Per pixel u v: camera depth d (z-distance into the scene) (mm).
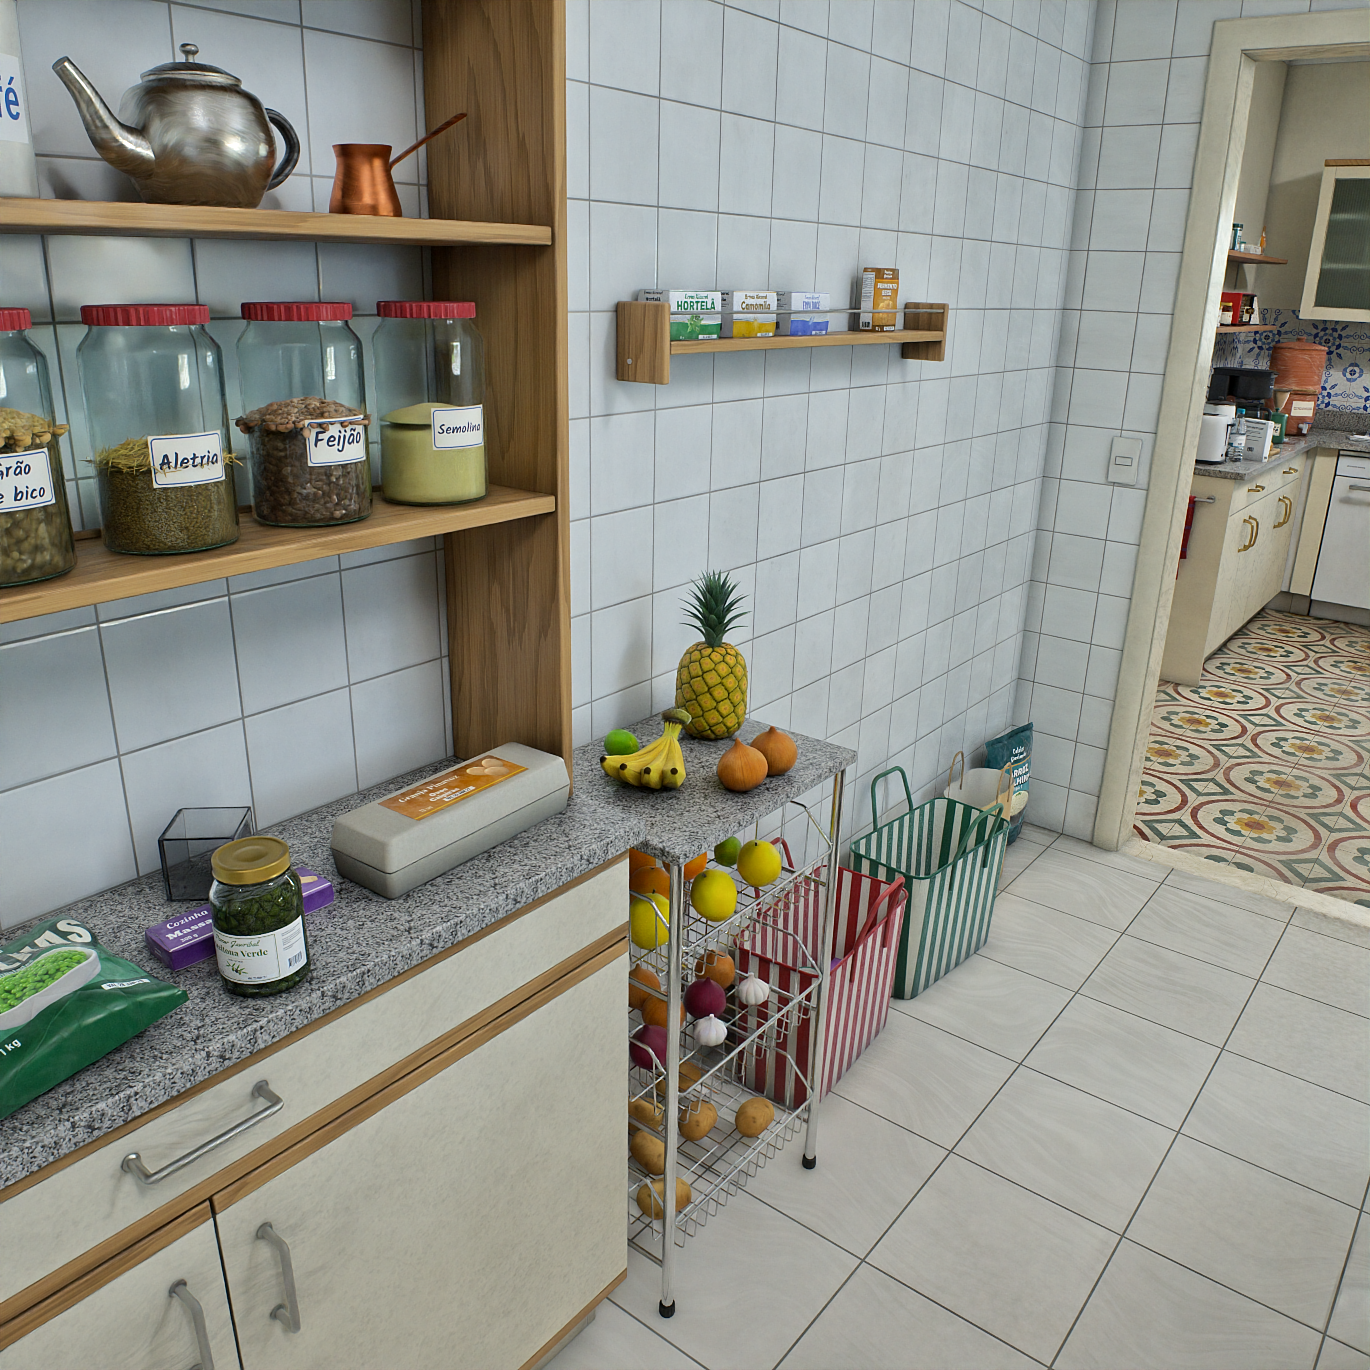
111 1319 976
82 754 1169
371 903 1216
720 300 1717
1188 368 2810
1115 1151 2117
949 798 2812
